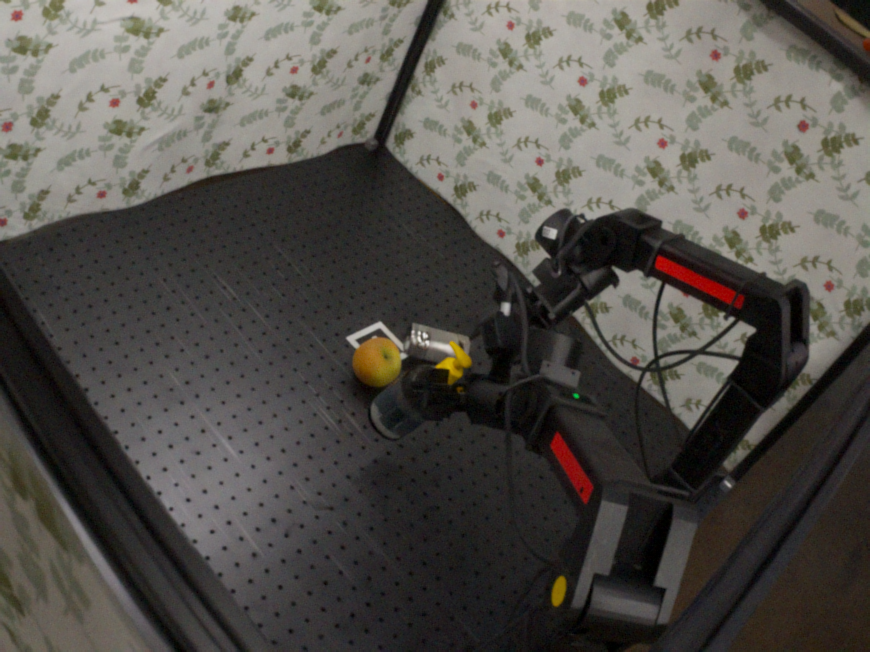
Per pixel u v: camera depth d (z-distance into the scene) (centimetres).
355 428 118.3
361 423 119.3
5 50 96.1
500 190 153.9
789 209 118.9
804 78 110.7
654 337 117.1
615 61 130.9
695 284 98.1
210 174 144.6
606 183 138.9
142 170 128.7
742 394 96.9
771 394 93.8
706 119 124.3
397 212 156.6
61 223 169.5
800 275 121.5
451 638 100.4
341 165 160.8
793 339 94.7
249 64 131.5
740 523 235.0
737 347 132.8
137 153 125.4
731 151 122.4
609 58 131.2
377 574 103.3
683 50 122.1
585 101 136.9
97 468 25.3
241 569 97.1
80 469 24.5
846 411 41.6
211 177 257.8
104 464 25.3
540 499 121.1
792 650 207.8
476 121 153.6
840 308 118.2
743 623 29.4
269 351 122.4
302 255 139.2
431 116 159.6
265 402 116.0
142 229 130.0
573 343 91.1
